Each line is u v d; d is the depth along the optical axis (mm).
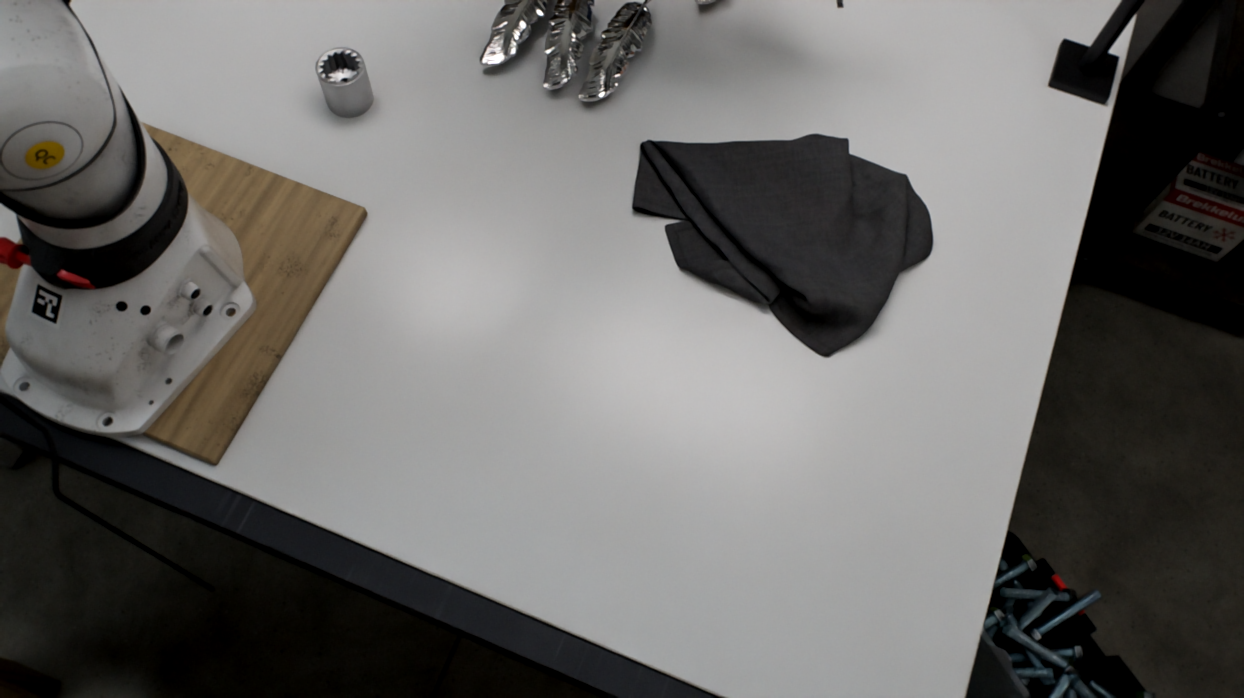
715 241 947
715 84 1034
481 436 872
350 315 913
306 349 898
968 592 836
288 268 916
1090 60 1029
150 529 1719
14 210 696
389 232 949
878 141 1014
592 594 823
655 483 862
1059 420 1872
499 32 1022
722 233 953
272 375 886
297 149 981
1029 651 1365
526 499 852
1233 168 1773
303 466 855
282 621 1668
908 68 1053
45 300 792
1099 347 1936
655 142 981
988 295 949
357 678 1637
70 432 861
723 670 803
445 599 819
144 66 1012
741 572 835
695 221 957
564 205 969
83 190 698
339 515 839
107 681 1619
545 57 1038
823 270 920
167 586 1682
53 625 1650
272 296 904
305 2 1053
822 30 1068
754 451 878
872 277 925
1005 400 907
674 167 980
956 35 1074
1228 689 1690
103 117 586
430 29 1046
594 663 804
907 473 876
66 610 1660
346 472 854
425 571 826
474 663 1654
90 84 569
